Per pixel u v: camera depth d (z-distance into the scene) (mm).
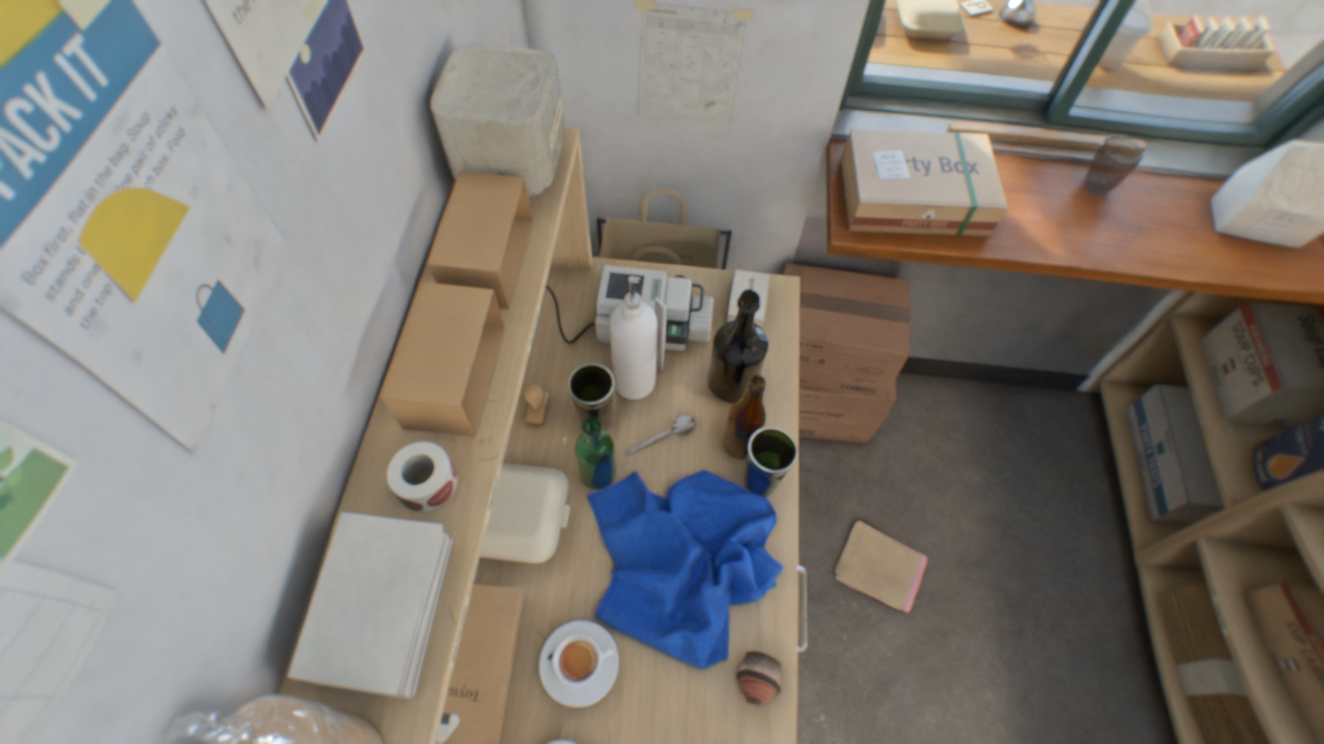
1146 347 2058
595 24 1410
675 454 1240
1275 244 1438
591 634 1072
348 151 776
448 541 796
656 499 1196
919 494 2150
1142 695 1862
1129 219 1467
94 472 469
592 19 1401
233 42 559
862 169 1412
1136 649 1921
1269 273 1399
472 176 981
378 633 699
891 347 1783
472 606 1058
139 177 479
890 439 2242
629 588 1116
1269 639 1584
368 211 837
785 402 1295
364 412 882
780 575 1136
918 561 2017
